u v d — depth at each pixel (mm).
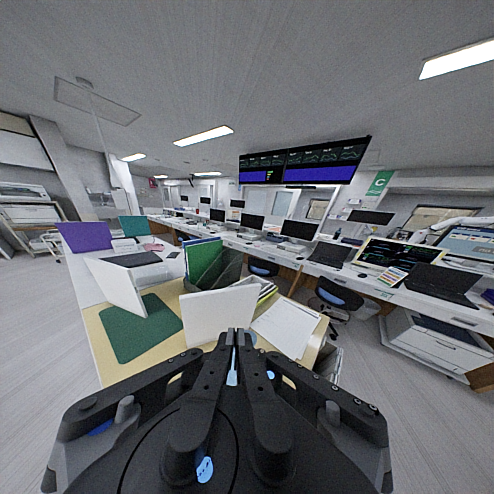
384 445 51
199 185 5815
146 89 1207
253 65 907
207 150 2546
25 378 903
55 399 827
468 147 1608
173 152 2855
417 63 802
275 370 87
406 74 868
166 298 701
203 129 1798
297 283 1850
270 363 89
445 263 1378
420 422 882
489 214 4043
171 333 522
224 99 1234
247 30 727
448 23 629
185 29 749
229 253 822
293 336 558
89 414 51
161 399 70
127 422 54
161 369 75
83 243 1092
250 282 858
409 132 1440
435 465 731
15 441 681
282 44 774
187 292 761
